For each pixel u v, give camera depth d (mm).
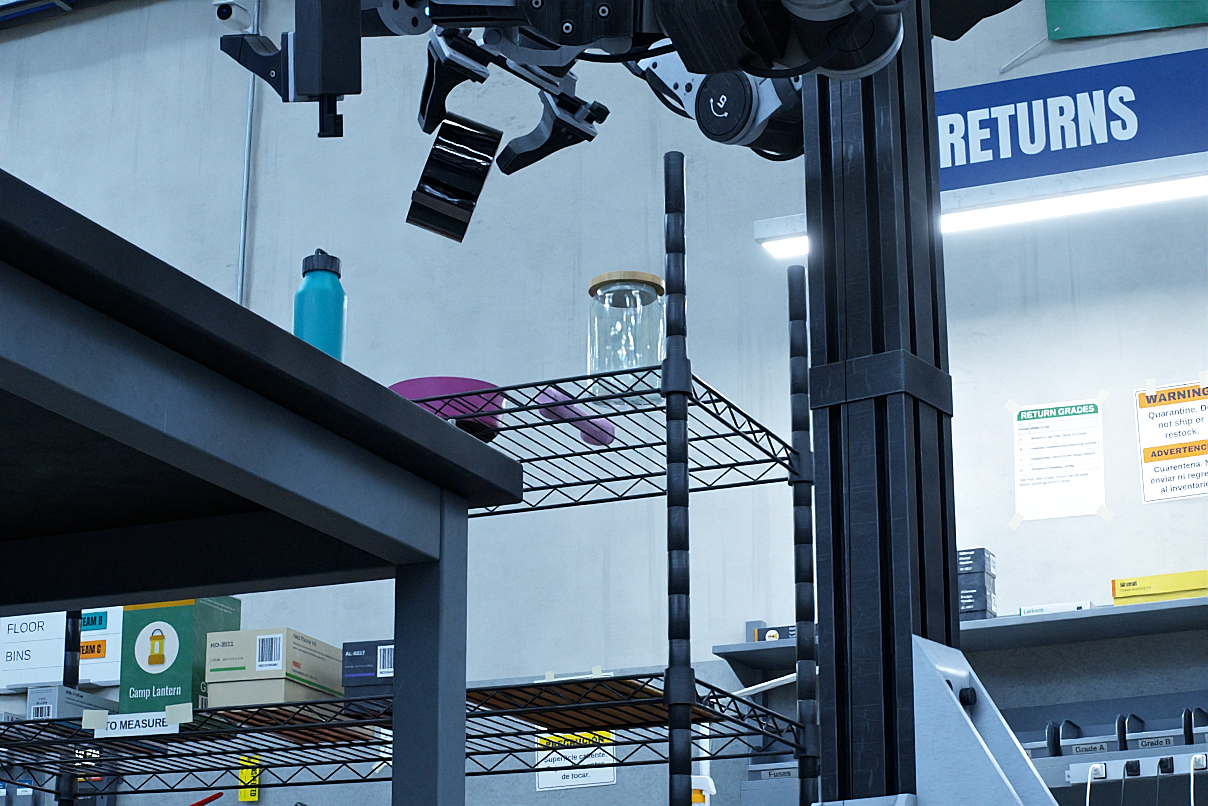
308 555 1754
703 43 1295
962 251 5827
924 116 1453
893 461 1349
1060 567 5509
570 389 6172
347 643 2958
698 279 6106
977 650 5514
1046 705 5426
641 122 6304
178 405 1419
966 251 5823
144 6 7152
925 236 1417
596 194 6300
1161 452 5480
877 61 1290
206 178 6860
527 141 1983
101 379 1348
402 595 1710
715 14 1269
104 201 7001
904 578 1327
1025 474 5604
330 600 6297
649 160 6262
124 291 1328
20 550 1869
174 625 3084
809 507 3106
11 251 1264
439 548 1706
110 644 6540
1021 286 5739
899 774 1298
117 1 7206
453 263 6425
